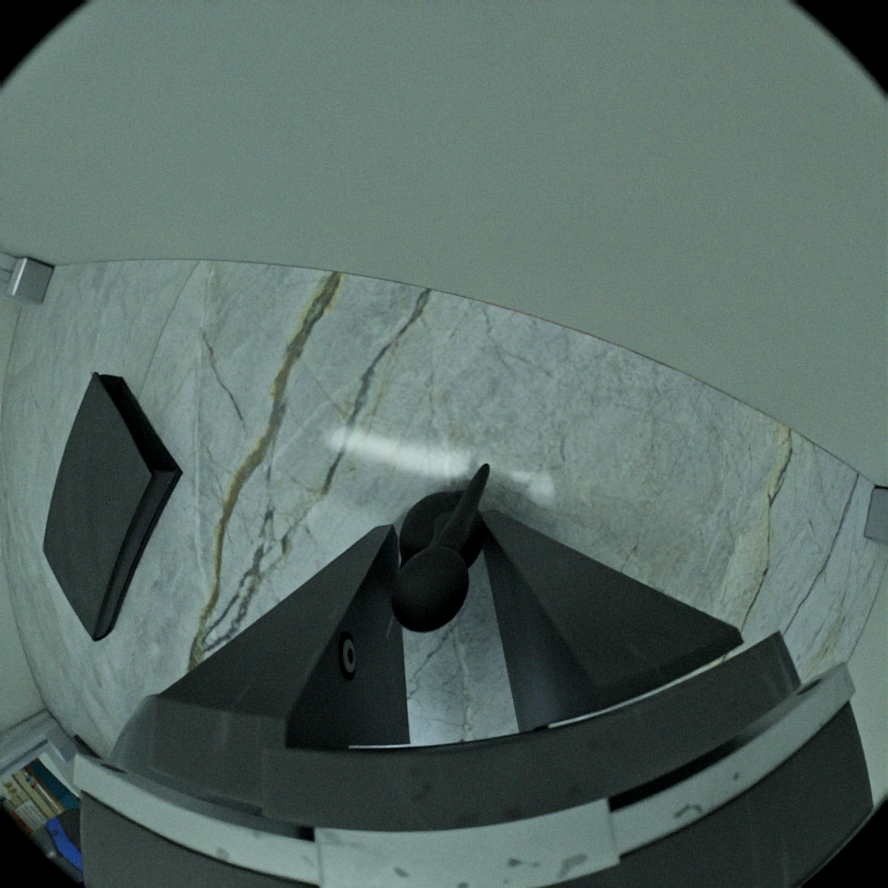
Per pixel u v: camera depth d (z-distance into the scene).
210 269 0.139
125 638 0.149
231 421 0.138
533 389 0.129
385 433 0.133
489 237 0.083
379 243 0.101
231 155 0.058
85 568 0.126
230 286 0.138
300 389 0.136
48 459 0.154
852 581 0.112
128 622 0.148
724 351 0.090
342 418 0.134
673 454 0.125
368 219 0.087
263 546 0.138
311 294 0.135
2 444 0.165
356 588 0.061
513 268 0.096
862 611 0.110
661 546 0.126
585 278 0.087
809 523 0.118
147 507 0.129
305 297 0.135
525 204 0.064
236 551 0.139
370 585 0.072
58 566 0.129
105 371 0.146
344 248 0.110
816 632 0.115
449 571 0.061
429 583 0.059
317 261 0.126
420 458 0.132
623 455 0.127
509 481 0.130
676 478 0.125
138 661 0.148
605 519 0.128
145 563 0.145
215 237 0.111
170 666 0.146
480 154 0.052
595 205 0.056
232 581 0.140
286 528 0.137
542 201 0.062
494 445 0.130
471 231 0.082
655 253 0.063
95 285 0.148
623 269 0.075
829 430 0.094
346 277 0.134
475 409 0.131
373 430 0.134
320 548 0.136
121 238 0.110
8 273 0.121
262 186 0.073
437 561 0.062
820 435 0.104
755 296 0.057
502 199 0.065
